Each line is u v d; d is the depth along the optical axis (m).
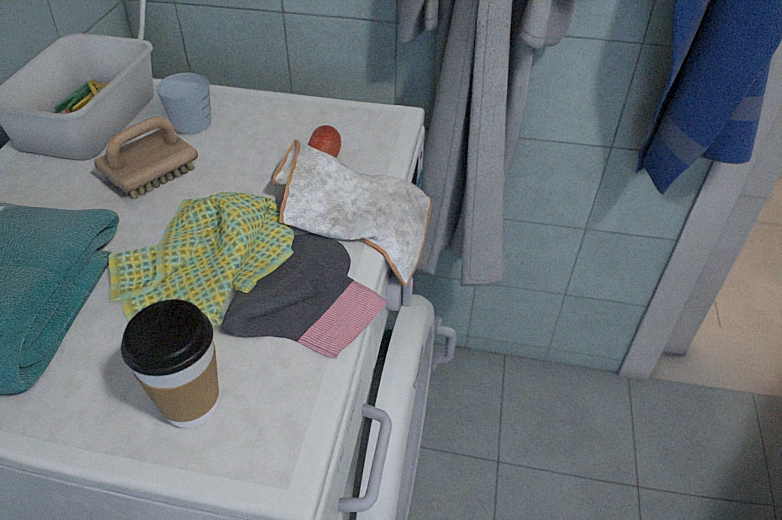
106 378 0.571
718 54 0.876
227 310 0.611
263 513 0.487
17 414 0.544
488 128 0.994
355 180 0.750
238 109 0.889
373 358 0.706
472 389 1.562
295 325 0.609
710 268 1.416
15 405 0.551
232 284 0.628
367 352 0.642
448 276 1.481
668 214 1.243
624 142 1.154
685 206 1.222
